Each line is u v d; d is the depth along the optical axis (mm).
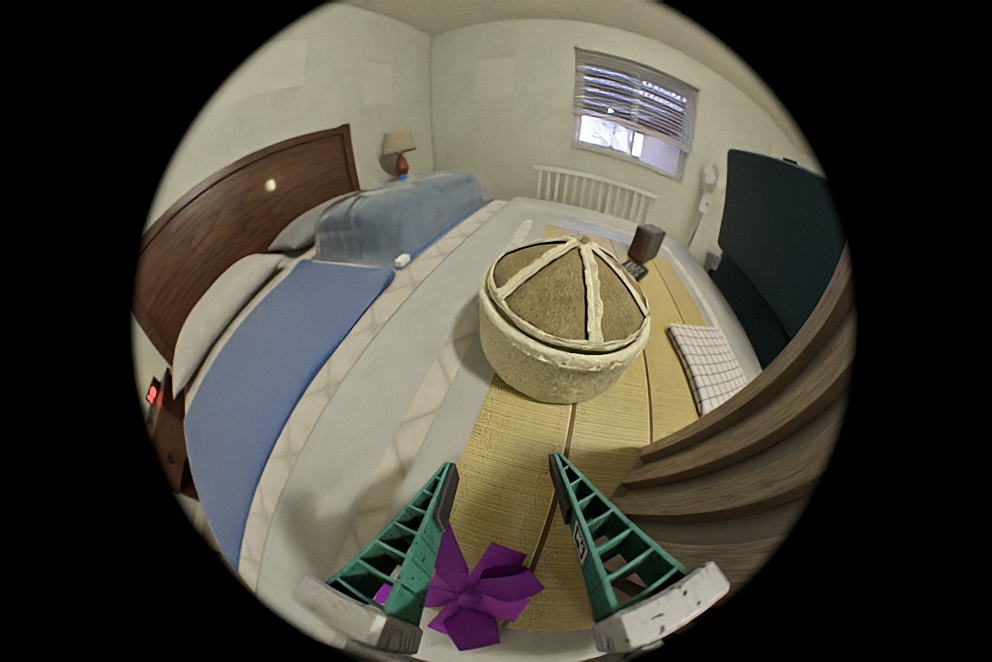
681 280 443
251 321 310
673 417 195
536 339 180
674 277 450
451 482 67
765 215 160
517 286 189
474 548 115
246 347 250
